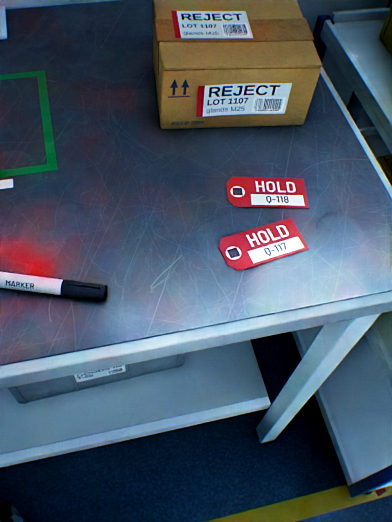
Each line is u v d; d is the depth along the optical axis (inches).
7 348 19.99
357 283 22.66
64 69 29.25
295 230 23.94
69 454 49.52
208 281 22.23
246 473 49.63
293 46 25.32
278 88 25.49
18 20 31.54
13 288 21.05
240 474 49.54
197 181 25.28
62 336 20.41
